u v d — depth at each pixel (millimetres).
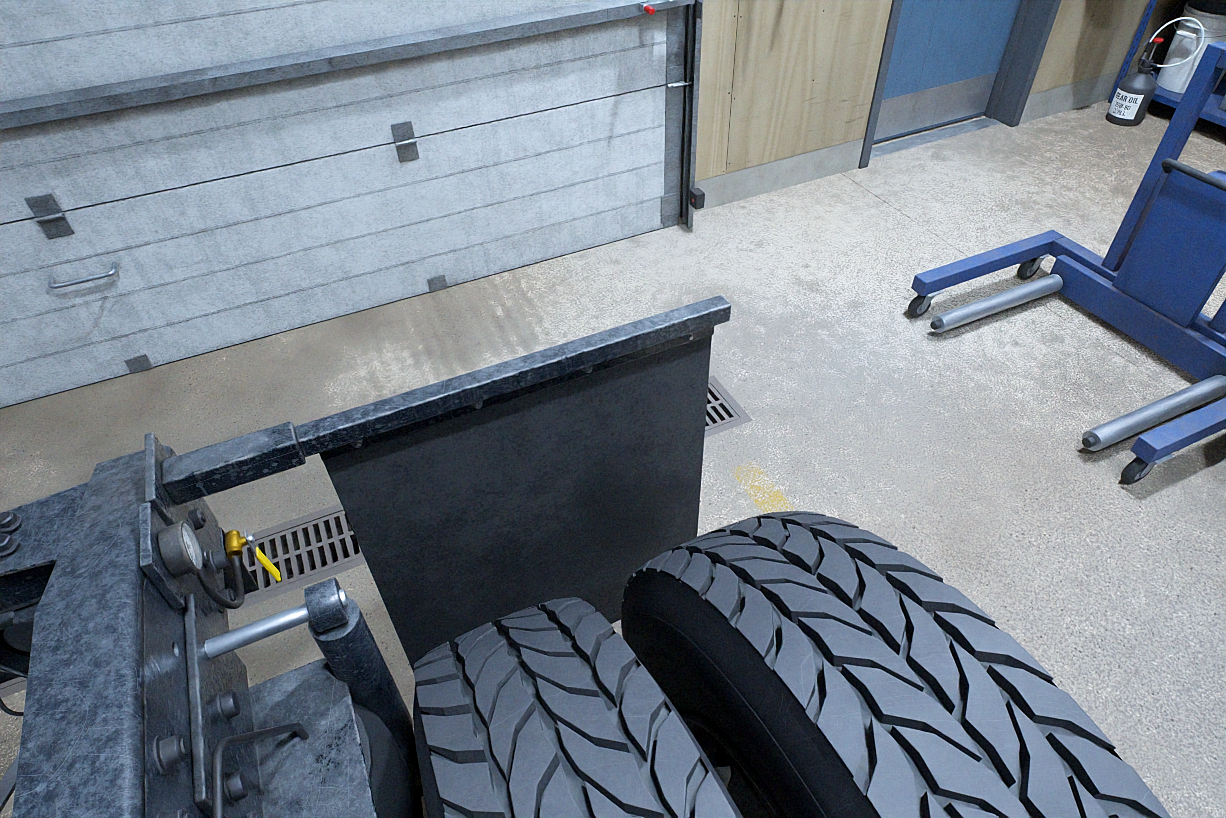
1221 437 2344
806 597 825
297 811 877
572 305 2953
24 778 628
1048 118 4029
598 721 723
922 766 670
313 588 899
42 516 986
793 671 749
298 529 2201
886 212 3386
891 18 3230
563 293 3014
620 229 3250
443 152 2715
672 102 2976
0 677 1183
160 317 2653
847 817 677
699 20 2762
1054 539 2090
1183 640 1864
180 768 719
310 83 2398
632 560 1525
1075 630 1892
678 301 2950
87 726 658
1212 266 2359
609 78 2809
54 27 2056
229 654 950
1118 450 2318
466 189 2839
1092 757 669
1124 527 2112
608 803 653
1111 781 657
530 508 1289
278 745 933
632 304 2945
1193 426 2142
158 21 2142
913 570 848
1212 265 2358
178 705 766
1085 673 1811
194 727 772
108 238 2429
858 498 2215
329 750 926
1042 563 2035
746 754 857
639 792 659
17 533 967
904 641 774
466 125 2690
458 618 1396
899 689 714
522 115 2759
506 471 1207
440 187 2791
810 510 2188
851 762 674
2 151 2175
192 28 2184
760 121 3284
